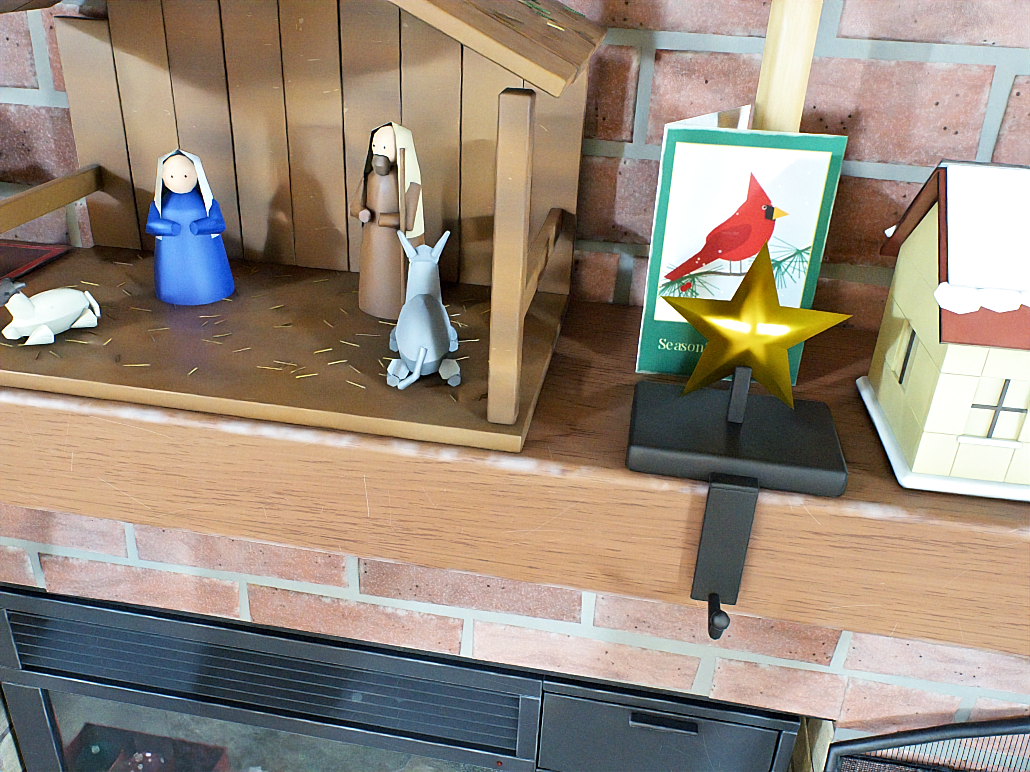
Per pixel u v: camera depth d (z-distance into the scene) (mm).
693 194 472
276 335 522
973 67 520
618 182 585
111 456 474
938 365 402
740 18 529
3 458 488
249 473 463
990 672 706
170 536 792
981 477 419
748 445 422
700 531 431
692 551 436
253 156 593
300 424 453
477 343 524
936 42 519
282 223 611
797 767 896
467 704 848
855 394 509
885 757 733
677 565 442
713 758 816
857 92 535
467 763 875
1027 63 516
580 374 517
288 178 596
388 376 469
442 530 457
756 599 443
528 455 436
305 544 477
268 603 807
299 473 457
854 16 519
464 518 452
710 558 429
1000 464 414
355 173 586
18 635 918
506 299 411
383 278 541
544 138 554
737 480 412
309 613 803
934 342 410
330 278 606
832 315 412
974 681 712
